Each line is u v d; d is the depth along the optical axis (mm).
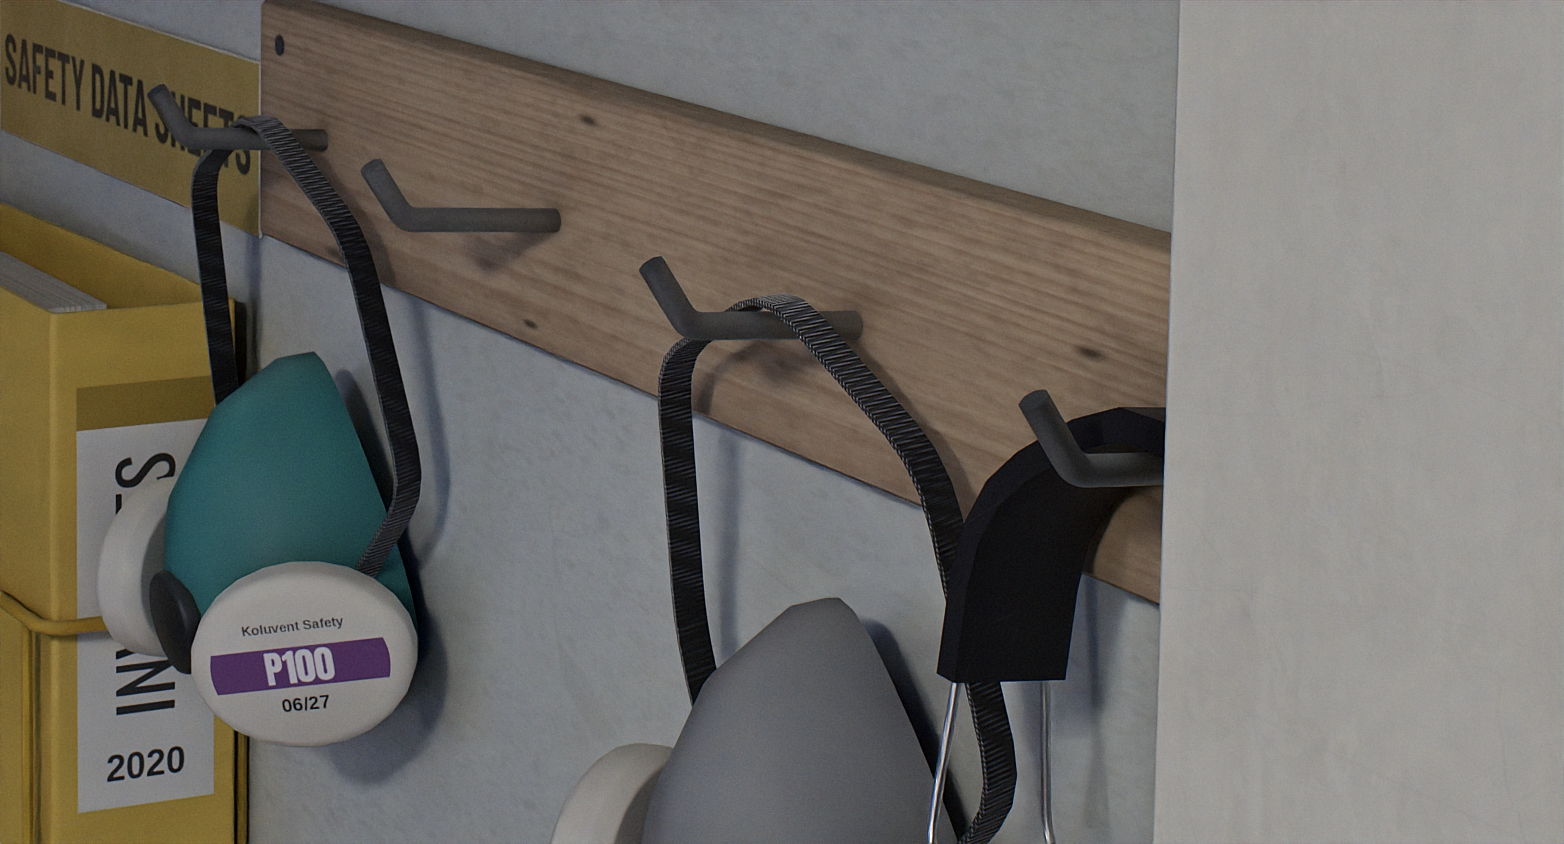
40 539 1507
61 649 1501
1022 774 1055
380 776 1437
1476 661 666
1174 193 733
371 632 1340
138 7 1623
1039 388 1003
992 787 1015
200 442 1398
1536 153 647
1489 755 664
